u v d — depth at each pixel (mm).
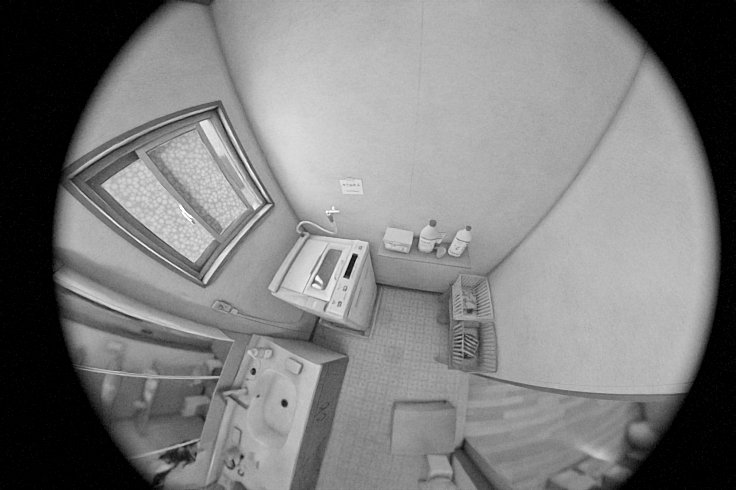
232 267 525
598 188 230
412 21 142
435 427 664
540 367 375
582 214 316
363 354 1250
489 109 303
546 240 525
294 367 571
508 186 500
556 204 456
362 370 1148
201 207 365
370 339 1348
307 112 408
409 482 419
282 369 576
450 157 487
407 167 566
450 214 718
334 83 319
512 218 621
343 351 1263
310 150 554
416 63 247
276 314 852
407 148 498
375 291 1501
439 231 836
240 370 483
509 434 567
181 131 179
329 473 454
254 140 489
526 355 485
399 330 1403
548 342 389
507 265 850
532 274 603
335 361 839
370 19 145
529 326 536
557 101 180
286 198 839
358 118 426
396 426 694
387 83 313
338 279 765
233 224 541
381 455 612
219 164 388
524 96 224
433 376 1085
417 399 956
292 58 228
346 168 617
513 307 705
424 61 238
